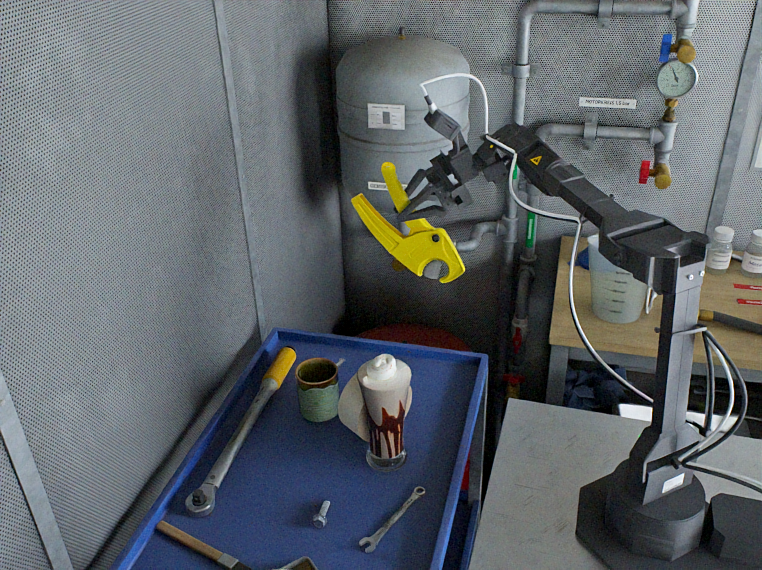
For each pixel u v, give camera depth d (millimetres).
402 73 1446
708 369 966
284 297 1645
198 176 1208
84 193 931
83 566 1018
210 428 1238
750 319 1502
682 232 942
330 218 1901
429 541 1055
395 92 1452
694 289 909
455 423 1263
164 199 1115
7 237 812
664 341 937
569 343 1469
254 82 1375
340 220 1987
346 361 1422
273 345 1468
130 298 1056
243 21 1305
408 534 1066
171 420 1210
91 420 998
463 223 1897
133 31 995
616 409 1803
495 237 1894
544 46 1629
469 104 1736
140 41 1012
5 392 831
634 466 1006
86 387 979
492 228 1819
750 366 1393
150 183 1073
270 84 1446
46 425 910
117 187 997
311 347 1464
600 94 1650
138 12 1001
